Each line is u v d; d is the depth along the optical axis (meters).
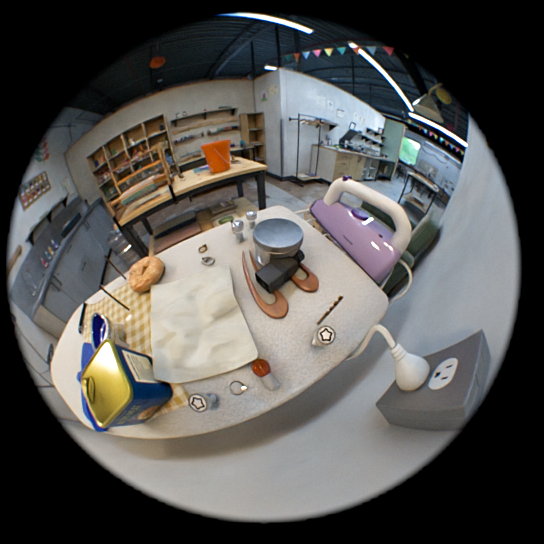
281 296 0.222
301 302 0.221
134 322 0.198
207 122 1.813
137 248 1.020
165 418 0.105
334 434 0.109
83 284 0.871
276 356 0.174
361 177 2.885
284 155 2.300
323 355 0.169
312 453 0.084
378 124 2.257
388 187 3.050
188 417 0.114
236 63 1.364
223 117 1.874
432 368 0.054
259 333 0.195
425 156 3.335
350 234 0.272
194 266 0.275
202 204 2.282
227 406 0.131
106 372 0.073
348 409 0.158
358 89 2.150
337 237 0.310
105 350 0.090
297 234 0.233
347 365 0.412
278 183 2.657
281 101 1.417
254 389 0.147
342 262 0.264
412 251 0.638
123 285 0.251
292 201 2.150
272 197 2.254
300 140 2.161
